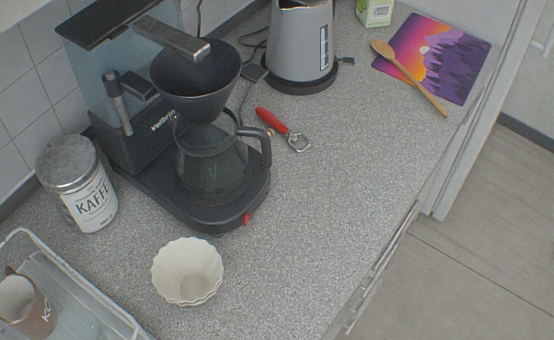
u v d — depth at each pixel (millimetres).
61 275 762
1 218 821
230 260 795
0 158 766
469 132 1480
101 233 822
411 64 1114
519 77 2010
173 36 632
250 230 833
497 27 1165
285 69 1009
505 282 1718
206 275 747
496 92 1301
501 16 1136
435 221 1899
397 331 1611
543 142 2132
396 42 1167
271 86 1055
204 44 620
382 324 1629
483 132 1427
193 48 615
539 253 1793
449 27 1218
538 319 1611
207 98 619
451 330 1606
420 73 1094
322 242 819
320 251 808
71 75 829
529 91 2020
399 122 998
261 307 744
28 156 826
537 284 1705
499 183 2020
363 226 839
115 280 766
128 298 747
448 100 1041
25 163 826
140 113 776
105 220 817
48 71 777
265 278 776
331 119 1000
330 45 999
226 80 704
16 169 812
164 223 838
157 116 814
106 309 728
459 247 1822
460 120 1005
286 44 964
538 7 1047
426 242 1838
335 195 880
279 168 918
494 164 2088
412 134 977
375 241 820
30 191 862
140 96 640
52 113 832
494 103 1331
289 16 912
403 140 966
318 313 738
